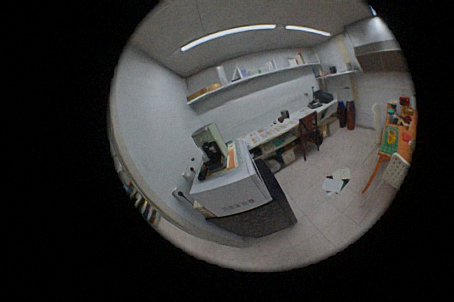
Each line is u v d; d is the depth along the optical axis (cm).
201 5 26.2
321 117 181.3
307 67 205.2
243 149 61.6
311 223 54.1
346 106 171.1
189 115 117.9
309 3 43.1
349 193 62.7
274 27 89.4
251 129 183.4
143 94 33.3
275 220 47.5
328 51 166.1
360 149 111.8
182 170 57.6
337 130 199.0
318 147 172.0
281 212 46.8
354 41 78.4
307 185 113.2
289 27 93.5
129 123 17.2
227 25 66.2
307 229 48.2
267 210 42.2
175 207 25.0
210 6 31.8
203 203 31.2
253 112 180.6
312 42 165.4
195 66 118.5
